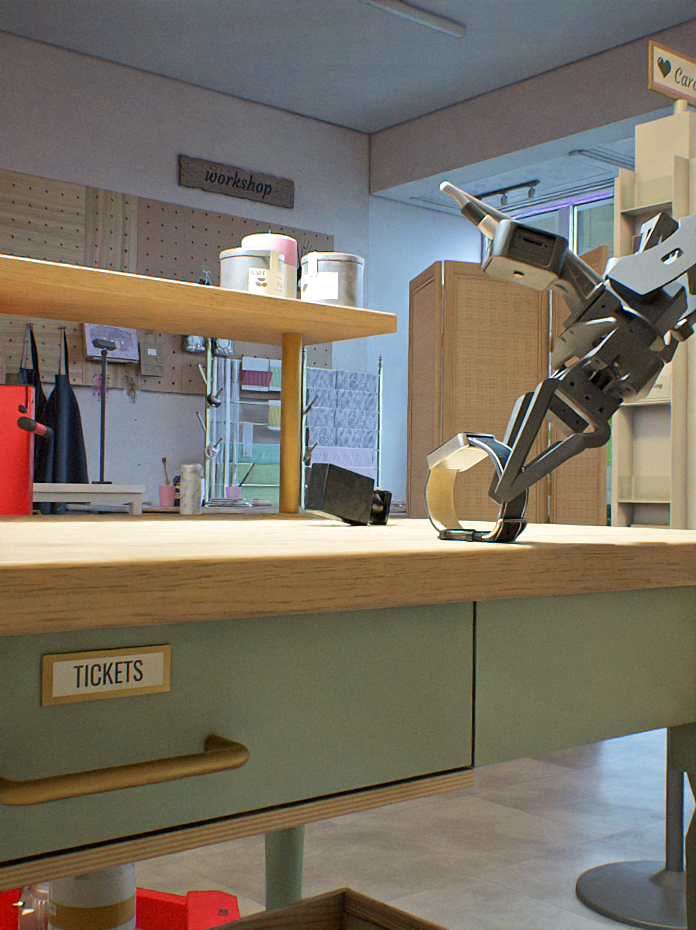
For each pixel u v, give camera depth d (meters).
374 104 7.957
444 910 2.252
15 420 1.899
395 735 0.703
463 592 0.659
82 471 6.952
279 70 7.338
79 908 1.107
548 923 2.192
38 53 6.906
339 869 2.487
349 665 0.680
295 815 0.653
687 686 0.905
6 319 6.721
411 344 4.620
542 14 6.422
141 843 0.588
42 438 6.738
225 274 1.289
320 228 8.304
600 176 8.040
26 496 1.899
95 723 0.572
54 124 6.969
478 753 0.750
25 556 0.517
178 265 7.483
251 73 7.398
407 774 0.709
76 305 1.160
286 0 6.287
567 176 8.055
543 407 0.695
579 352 0.746
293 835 1.395
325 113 8.162
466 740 0.743
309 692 0.660
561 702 0.805
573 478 4.147
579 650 0.818
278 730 0.645
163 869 2.471
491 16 6.459
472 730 0.750
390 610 0.701
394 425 8.756
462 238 9.255
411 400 4.613
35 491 4.278
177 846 0.602
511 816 2.914
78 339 7.018
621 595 0.851
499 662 0.764
